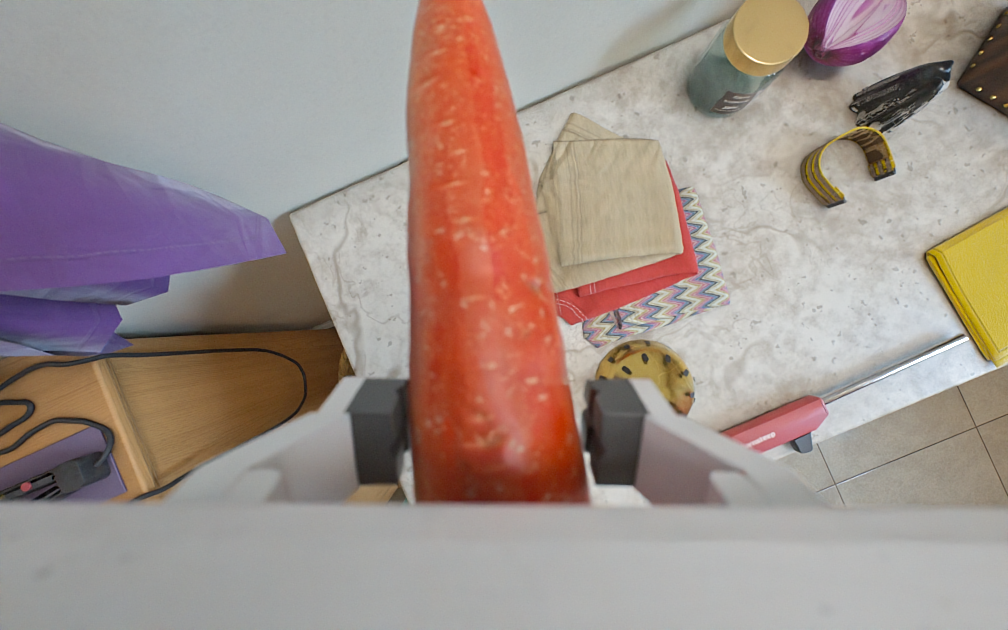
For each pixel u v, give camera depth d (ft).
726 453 0.217
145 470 1.543
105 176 0.725
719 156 1.326
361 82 0.945
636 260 1.249
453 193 0.278
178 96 0.778
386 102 1.052
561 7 0.980
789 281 1.313
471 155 0.285
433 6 0.323
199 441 1.882
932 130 1.303
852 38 1.169
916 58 1.308
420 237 0.282
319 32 0.771
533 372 0.261
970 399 3.805
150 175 0.842
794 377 1.308
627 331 1.298
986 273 1.266
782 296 1.313
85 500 1.510
